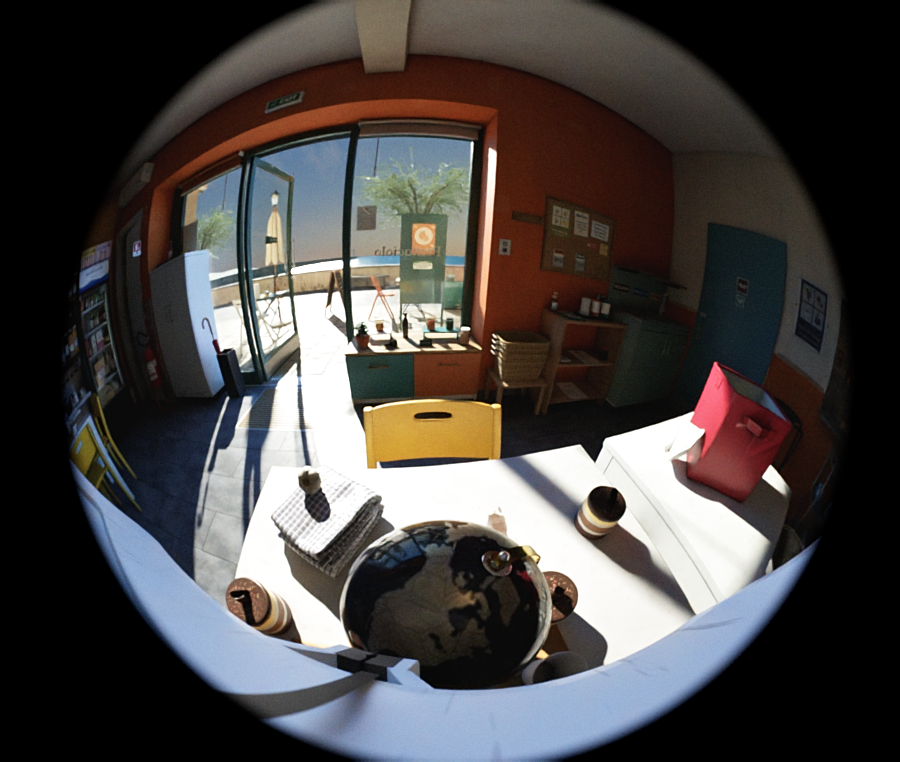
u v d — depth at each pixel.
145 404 1.332
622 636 0.169
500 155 1.362
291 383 2.232
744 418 0.311
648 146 1.313
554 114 1.186
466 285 2.172
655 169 1.452
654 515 0.422
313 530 0.304
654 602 0.205
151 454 0.873
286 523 0.300
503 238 1.674
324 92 0.808
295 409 1.857
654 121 0.940
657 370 1.957
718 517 0.310
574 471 0.533
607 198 1.603
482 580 0.130
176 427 1.271
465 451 0.782
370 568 0.143
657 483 0.465
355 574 0.145
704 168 1.000
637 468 0.523
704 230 1.386
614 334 1.954
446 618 0.104
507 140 1.302
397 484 0.487
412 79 0.914
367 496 0.373
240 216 1.375
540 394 1.954
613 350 1.982
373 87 0.897
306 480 0.349
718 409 0.400
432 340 2.107
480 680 0.074
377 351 1.833
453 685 0.070
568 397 2.087
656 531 0.401
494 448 0.766
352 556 0.321
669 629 0.137
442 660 0.081
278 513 0.311
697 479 0.428
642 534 0.349
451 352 1.940
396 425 0.720
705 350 1.667
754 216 0.678
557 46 0.477
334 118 1.104
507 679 0.081
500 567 0.139
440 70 0.891
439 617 0.104
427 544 0.159
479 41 0.580
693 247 1.607
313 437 1.596
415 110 1.196
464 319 2.313
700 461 0.418
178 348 1.383
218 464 1.139
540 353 1.814
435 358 1.937
